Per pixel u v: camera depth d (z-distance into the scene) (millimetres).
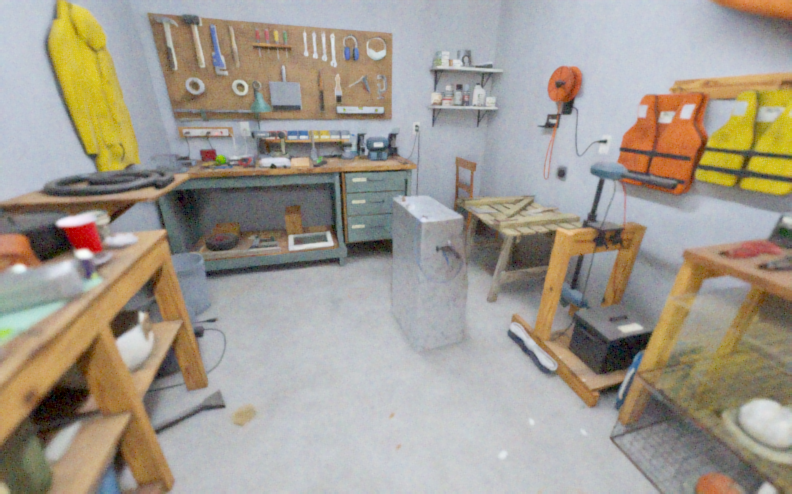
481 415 1519
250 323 2125
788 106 1207
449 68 2834
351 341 1984
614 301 1908
